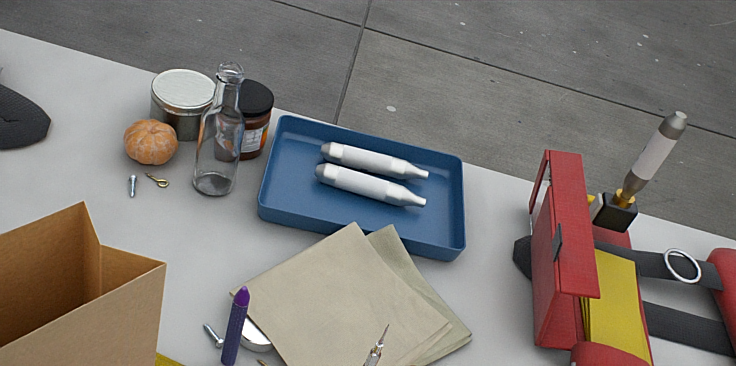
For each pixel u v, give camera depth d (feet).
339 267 2.560
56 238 1.484
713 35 11.236
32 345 1.247
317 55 8.026
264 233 2.661
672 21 11.222
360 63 8.131
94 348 1.400
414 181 3.077
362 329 2.410
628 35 10.451
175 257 2.480
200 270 2.468
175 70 2.936
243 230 2.646
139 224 2.544
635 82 9.471
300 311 2.384
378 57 8.317
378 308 2.491
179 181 2.740
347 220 2.808
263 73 7.528
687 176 8.170
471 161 7.350
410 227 2.869
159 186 2.696
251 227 2.666
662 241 3.225
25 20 7.154
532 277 2.794
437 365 2.435
